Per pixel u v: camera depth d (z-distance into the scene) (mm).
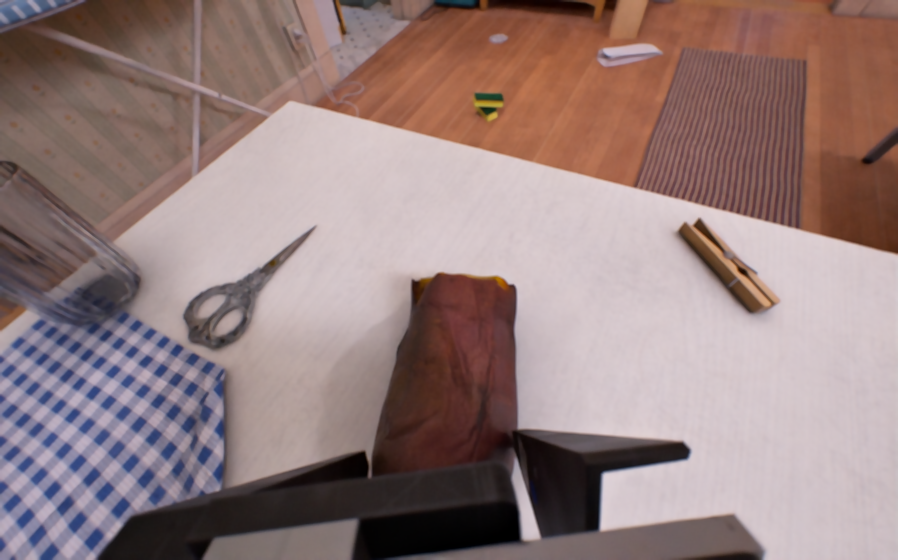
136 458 201
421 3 2592
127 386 227
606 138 1634
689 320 212
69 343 250
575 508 70
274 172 336
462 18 2527
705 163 1470
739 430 178
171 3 1343
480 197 289
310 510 54
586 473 61
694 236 235
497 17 2475
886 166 1367
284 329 239
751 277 211
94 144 1296
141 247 298
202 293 259
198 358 232
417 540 54
